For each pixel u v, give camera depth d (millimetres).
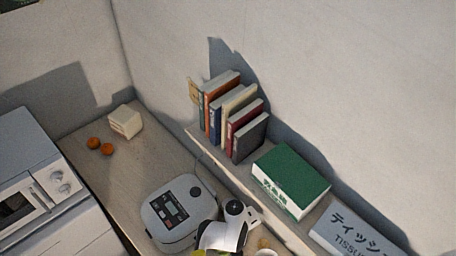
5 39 1252
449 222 733
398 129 702
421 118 648
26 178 1148
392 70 639
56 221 1314
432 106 618
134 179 1610
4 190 1112
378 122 731
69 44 1449
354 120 779
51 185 1252
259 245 1455
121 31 1558
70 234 1360
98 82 1681
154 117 1862
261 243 1449
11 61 1315
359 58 679
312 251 877
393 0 568
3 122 1278
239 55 976
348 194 946
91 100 1717
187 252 1418
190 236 1336
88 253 1547
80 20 1420
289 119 963
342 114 798
